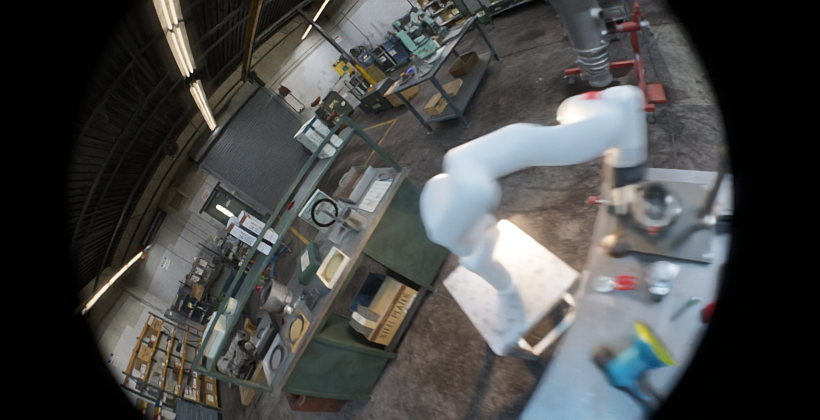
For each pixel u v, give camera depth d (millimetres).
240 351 2703
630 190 387
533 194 1805
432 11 5415
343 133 1434
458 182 403
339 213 1838
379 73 6559
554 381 442
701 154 853
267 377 1184
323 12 7436
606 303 466
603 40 1211
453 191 410
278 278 4326
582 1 1038
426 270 1838
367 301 2176
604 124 280
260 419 2220
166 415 1954
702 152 849
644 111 1227
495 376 1209
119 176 3099
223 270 6415
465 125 2981
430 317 1802
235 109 5951
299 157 7695
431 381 1447
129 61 1673
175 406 2298
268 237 1123
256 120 6693
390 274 2211
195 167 5735
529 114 2329
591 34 1219
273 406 2243
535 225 1649
